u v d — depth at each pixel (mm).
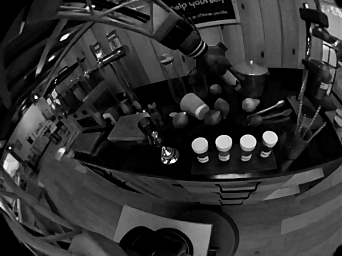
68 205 1329
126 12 130
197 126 552
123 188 1196
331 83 574
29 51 647
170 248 171
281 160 321
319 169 434
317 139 290
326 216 324
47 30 813
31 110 3165
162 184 599
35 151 3100
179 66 726
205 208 808
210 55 287
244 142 310
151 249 164
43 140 3705
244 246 626
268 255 448
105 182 1549
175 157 467
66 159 2357
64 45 2156
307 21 149
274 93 545
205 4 405
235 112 541
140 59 719
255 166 342
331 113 301
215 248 532
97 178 1535
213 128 517
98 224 1062
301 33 325
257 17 387
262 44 497
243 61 612
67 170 2026
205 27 515
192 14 462
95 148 679
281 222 632
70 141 1228
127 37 602
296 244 364
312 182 510
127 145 604
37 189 1520
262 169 327
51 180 1959
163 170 447
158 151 519
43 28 640
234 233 584
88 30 534
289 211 662
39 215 641
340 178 438
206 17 462
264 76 466
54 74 845
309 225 419
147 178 566
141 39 611
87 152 654
